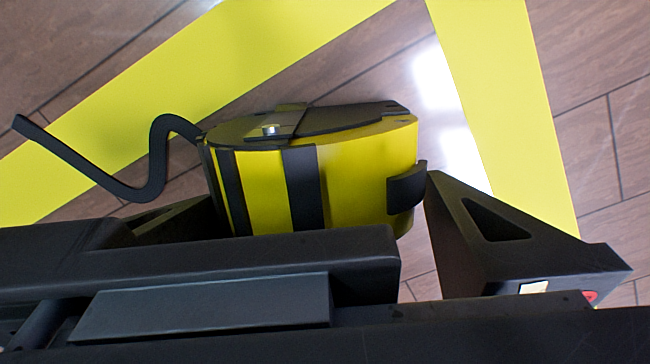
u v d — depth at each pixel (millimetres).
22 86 137
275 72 130
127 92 136
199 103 137
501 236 82
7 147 150
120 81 134
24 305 57
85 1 122
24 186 159
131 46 128
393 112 103
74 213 166
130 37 127
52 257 52
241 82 133
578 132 137
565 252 68
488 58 125
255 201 81
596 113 133
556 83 129
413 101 134
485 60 126
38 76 135
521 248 70
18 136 148
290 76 131
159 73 132
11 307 57
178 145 147
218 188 88
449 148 142
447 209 84
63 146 147
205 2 120
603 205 152
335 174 78
